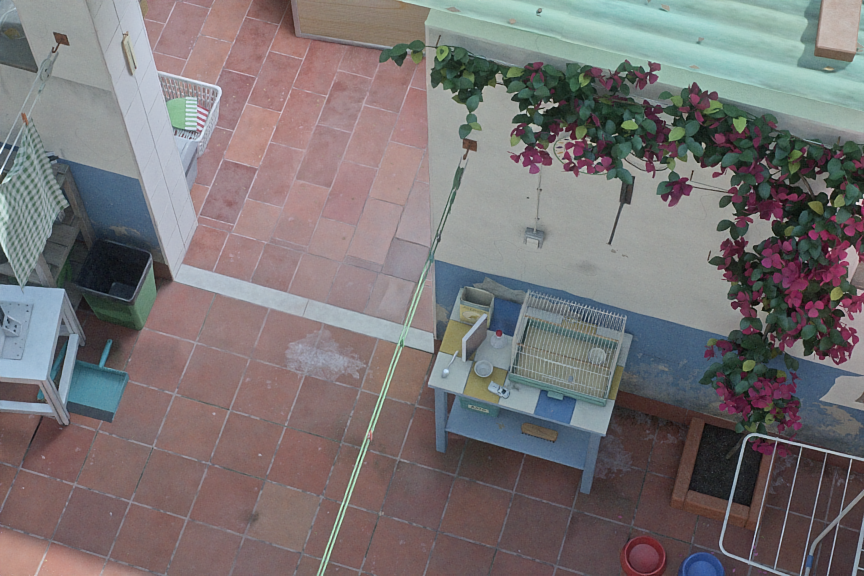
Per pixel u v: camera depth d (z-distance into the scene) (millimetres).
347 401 7210
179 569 6876
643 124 5116
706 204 5628
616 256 6108
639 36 4871
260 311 7414
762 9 4906
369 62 8018
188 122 7718
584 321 6191
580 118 5217
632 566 6840
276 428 7157
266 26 8123
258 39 8089
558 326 6521
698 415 7023
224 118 7883
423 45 5269
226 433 7149
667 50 4855
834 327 5903
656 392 6967
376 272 7497
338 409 7193
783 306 5592
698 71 4828
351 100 7919
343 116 7879
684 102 5075
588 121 5193
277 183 7716
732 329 6310
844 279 5501
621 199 5605
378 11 7794
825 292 5743
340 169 7746
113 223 7169
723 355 6225
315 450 7108
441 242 6422
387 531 6939
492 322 6594
